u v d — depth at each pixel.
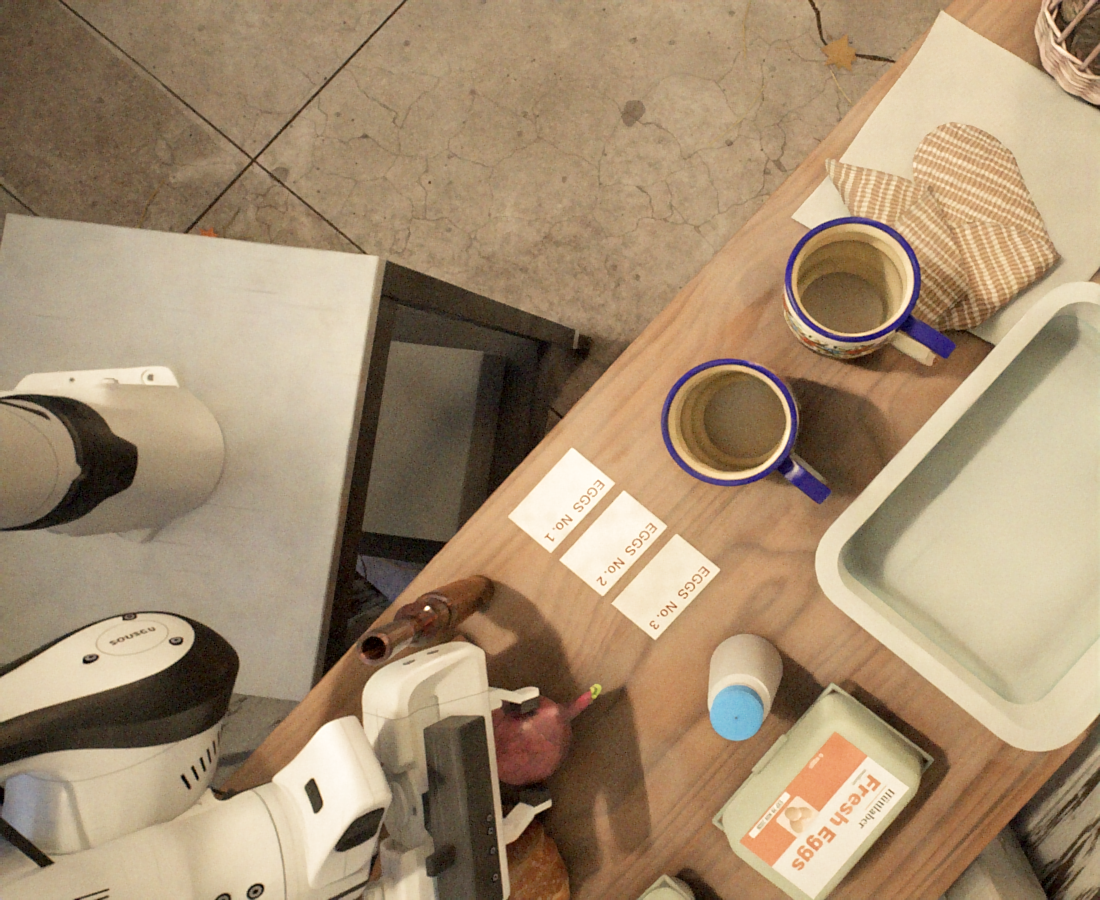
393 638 0.500
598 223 1.550
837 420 0.663
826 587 0.566
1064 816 0.767
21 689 0.398
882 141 0.672
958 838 0.643
